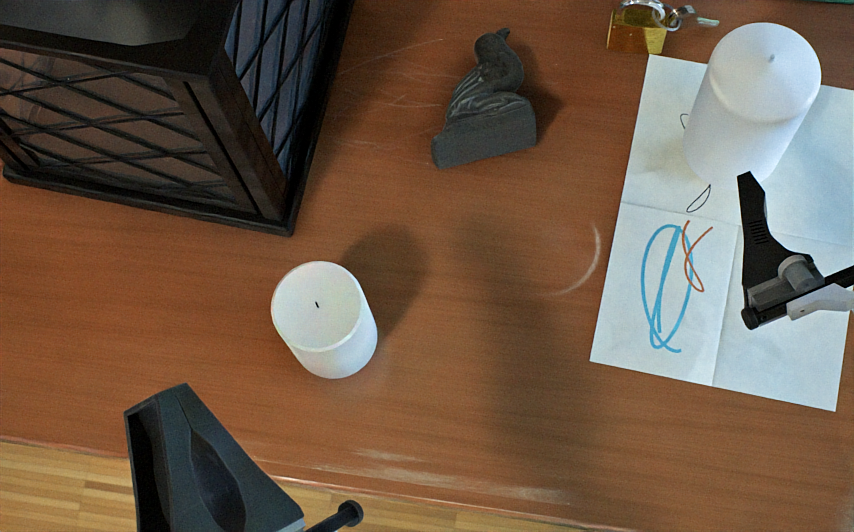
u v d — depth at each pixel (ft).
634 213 2.950
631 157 2.990
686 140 2.928
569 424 2.823
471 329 2.900
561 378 2.854
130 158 2.751
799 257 2.271
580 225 2.953
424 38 3.116
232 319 2.944
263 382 2.897
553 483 2.789
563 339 2.879
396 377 2.880
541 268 2.930
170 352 2.932
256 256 2.984
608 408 2.827
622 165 2.988
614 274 2.912
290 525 1.890
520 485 2.792
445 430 2.838
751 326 2.296
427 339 2.900
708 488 2.763
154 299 2.971
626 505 2.764
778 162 2.962
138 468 1.813
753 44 2.579
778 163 2.962
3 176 3.086
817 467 2.760
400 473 2.817
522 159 3.009
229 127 2.398
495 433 2.828
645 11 2.967
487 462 2.811
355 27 3.137
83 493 5.335
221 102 2.296
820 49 3.038
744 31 2.608
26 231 3.041
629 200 2.960
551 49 3.085
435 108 3.061
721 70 2.586
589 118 3.027
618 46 3.046
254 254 2.986
